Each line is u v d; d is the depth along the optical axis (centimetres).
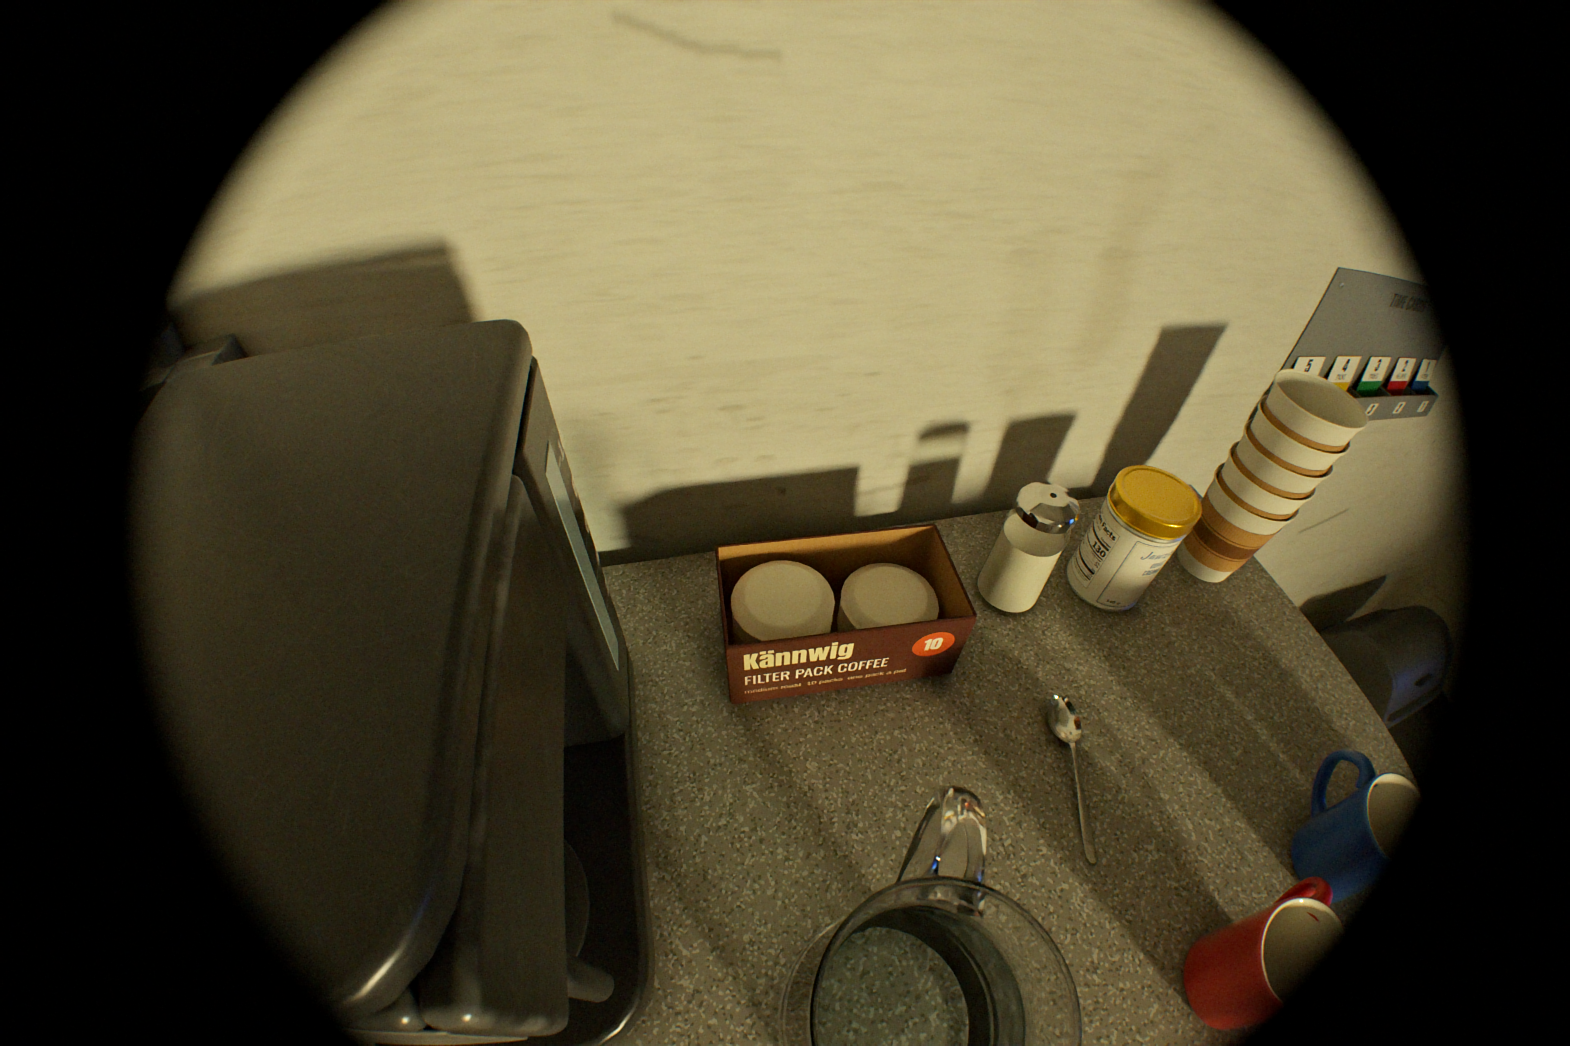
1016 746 48.1
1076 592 59.1
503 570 20.0
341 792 12.3
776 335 47.6
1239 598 59.7
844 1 31.6
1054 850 42.3
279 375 23.8
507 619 19.1
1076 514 48.8
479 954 12.4
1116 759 47.4
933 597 51.5
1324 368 65.2
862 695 50.7
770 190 39.2
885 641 46.2
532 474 25.3
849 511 65.4
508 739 17.4
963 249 45.5
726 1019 34.4
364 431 21.2
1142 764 47.1
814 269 44.2
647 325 44.5
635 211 38.3
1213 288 53.3
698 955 37.0
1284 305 56.7
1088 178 42.9
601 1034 30.5
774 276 43.9
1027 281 48.9
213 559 16.6
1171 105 39.4
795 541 51.0
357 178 32.1
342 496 18.8
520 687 19.4
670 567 59.5
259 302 35.4
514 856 16.0
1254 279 53.4
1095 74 37.1
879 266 45.2
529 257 38.7
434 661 14.8
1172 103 39.3
